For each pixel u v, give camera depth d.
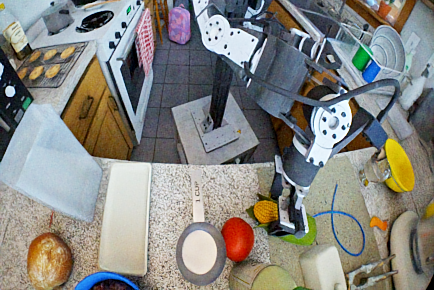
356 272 0.173
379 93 0.510
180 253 0.241
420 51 0.406
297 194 0.188
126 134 1.110
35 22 0.758
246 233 0.220
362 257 0.195
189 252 0.249
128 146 1.159
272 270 0.138
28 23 0.702
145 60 1.211
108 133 0.843
